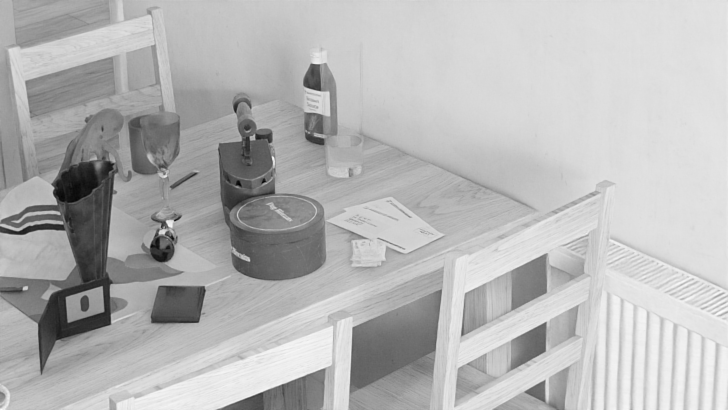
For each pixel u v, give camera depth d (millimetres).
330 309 3124
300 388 4177
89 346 2979
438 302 3829
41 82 6577
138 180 3632
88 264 3096
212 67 4319
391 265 3230
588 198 3058
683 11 3052
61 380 2874
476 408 3046
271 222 3197
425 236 3329
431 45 3630
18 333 3029
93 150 3557
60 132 3999
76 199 3145
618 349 3227
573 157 3374
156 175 3653
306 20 3957
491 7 3453
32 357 2948
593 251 3134
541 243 3003
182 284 3178
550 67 3362
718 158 3073
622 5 3167
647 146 3207
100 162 3177
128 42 4072
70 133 6082
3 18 5391
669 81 3122
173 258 3279
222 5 4215
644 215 3258
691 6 3033
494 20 3456
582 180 3369
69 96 6424
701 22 3024
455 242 3311
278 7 4031
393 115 3791
